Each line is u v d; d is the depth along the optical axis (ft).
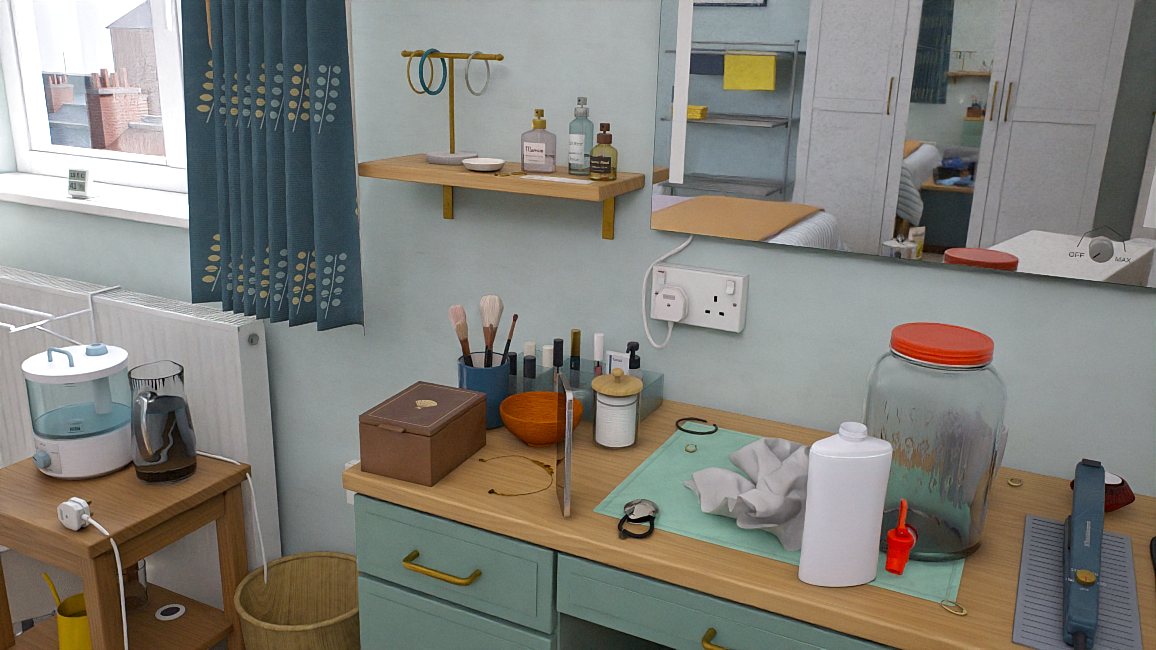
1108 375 4.113
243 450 6.325
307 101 5.044
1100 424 4.177
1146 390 4.061
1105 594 3.337
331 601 6.528
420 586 4.114
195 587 7.419
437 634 4.133
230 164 5.237
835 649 3.276
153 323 6.387
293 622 6.495
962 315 4.326
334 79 4.974
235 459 6.354
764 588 3.338
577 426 4.686
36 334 7.018
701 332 4.939
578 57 4.866
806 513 3.308
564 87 4.944
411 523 4.044
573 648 4.060
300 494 6.647
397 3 5.279
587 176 4.700
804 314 4.663
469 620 4.031
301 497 6.650
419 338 5.808
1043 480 4.229
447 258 5.561
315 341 6.212
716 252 4.790
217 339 6.150
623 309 5.114
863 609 3.227
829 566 3.323
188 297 6.663
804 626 3.310
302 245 5.185
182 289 6.670
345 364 6.142
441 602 4.098
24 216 7.275
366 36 5.428
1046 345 4.196
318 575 6.486
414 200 5.564
